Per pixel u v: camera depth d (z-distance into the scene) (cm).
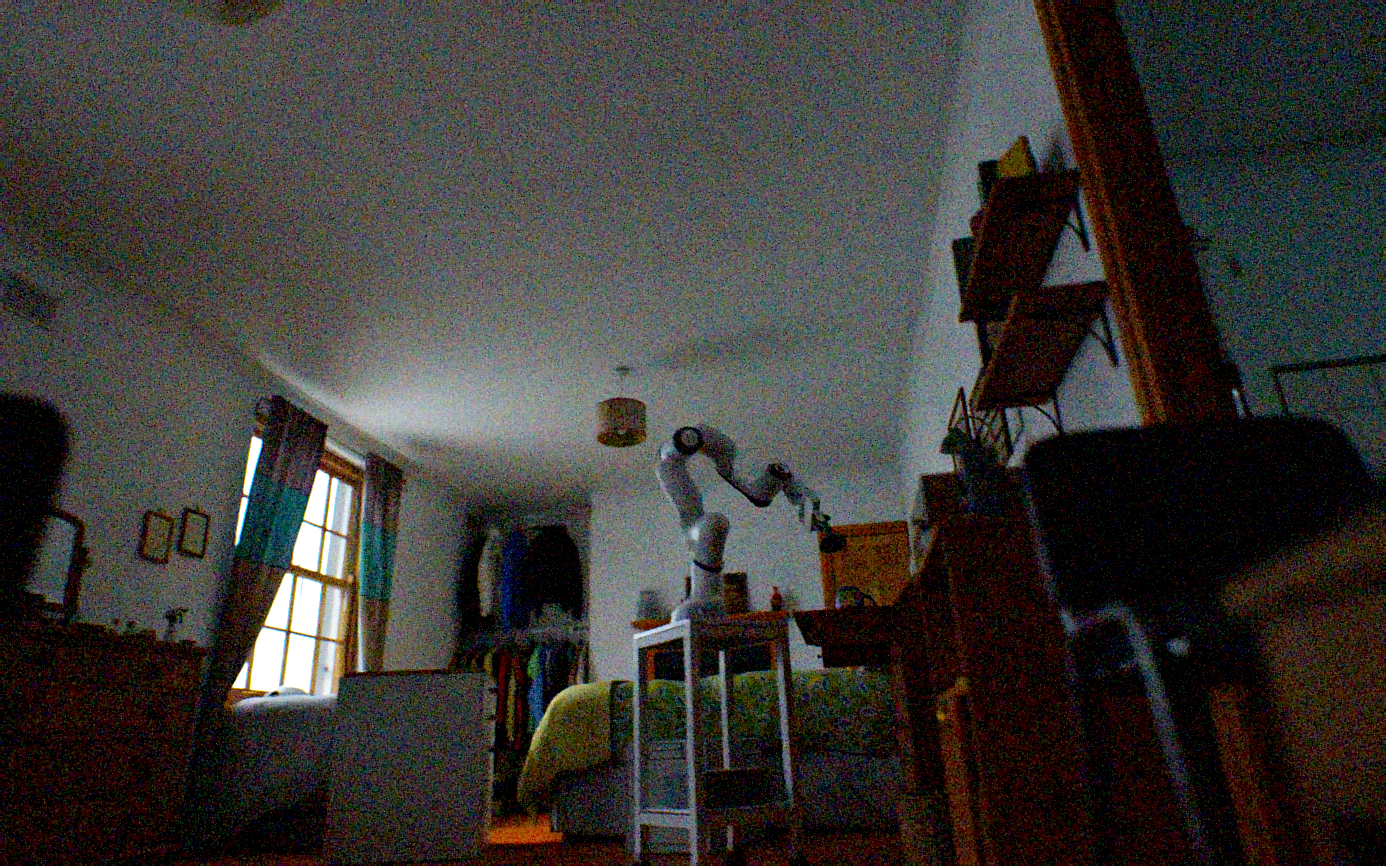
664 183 349.0
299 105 298.4
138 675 330.3
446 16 266.2
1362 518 46.7
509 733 670.9
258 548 466.0
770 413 594.5
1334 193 300.4
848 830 394.6
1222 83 279.8
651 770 350.2
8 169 322.4
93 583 369.7
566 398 552.5
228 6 192.7
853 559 693.5
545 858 341.8
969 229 321.2
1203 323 158.6
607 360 502.0
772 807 262.6
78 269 376.7
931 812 207.3
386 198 350.3
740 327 470.5
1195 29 257.4
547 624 748.6
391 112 304.3
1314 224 297.4
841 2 268.6
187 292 409.7
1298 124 300.6
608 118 312.4
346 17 264.1
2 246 344.9
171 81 284.1
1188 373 154.9
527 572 722.7
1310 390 275.8
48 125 301.3
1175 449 123.7
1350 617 43.4
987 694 152.2
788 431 630.4
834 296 443.2
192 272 393.7
